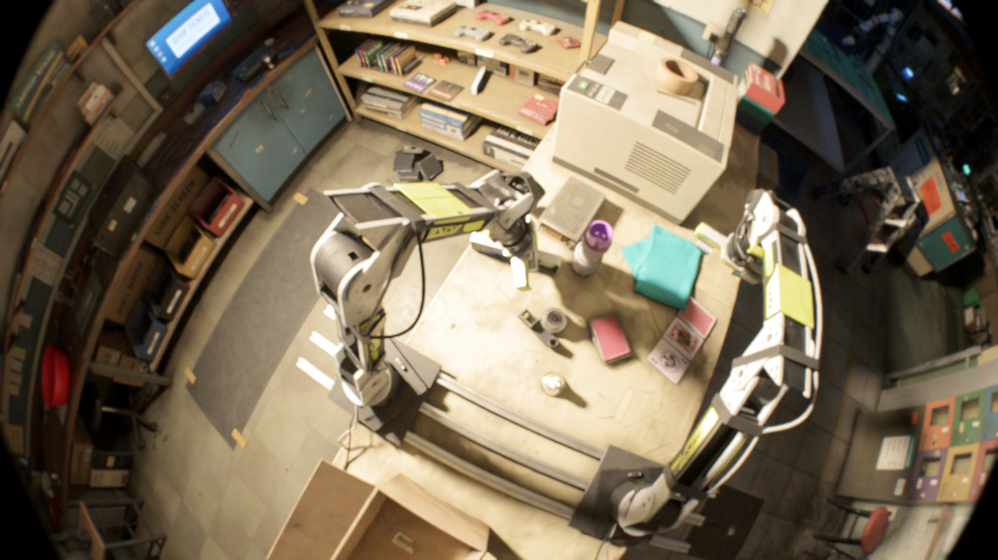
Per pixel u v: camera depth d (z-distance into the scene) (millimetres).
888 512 714
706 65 681
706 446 410
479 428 631
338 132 2126
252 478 1323
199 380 1501
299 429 1442
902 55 1510
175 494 1209
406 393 616
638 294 723
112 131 940
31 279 580
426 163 1867
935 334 1428
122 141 1040
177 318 1493
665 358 665
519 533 550
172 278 1525
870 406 1330
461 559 525
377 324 376
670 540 509
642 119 593
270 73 1355
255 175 1643
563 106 663
